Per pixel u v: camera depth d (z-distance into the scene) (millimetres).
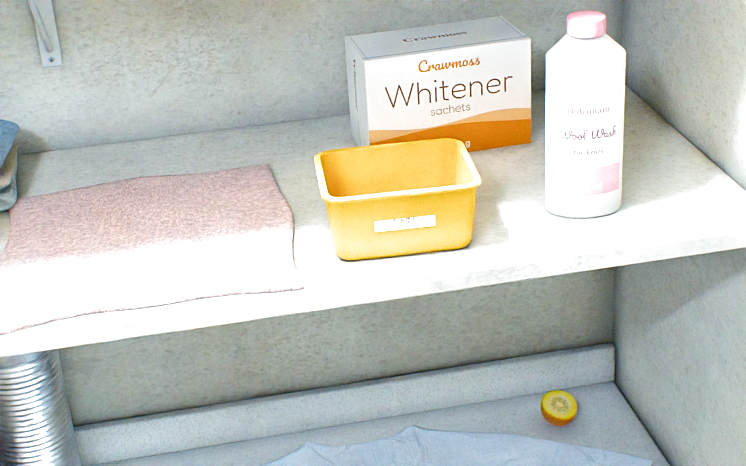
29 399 1559
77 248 1296
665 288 1612
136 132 1570
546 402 1752
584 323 1823
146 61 1534
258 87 1575
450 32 1466
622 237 1254
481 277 1216
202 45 1539
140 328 1169
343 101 1605
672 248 1243
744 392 1416
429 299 1757
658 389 1688
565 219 1298
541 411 1756
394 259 1240
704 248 1251
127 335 1169
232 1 1522
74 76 1525
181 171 1472
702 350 1519
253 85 1573
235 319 1184
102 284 1222
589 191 1281
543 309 1800
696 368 1546
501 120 1463
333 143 1522
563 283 1787
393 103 1420
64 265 1262
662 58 1518
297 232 1308
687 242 1244
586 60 1220
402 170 1321
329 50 1572
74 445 1645
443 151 1319
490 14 1593
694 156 1422
